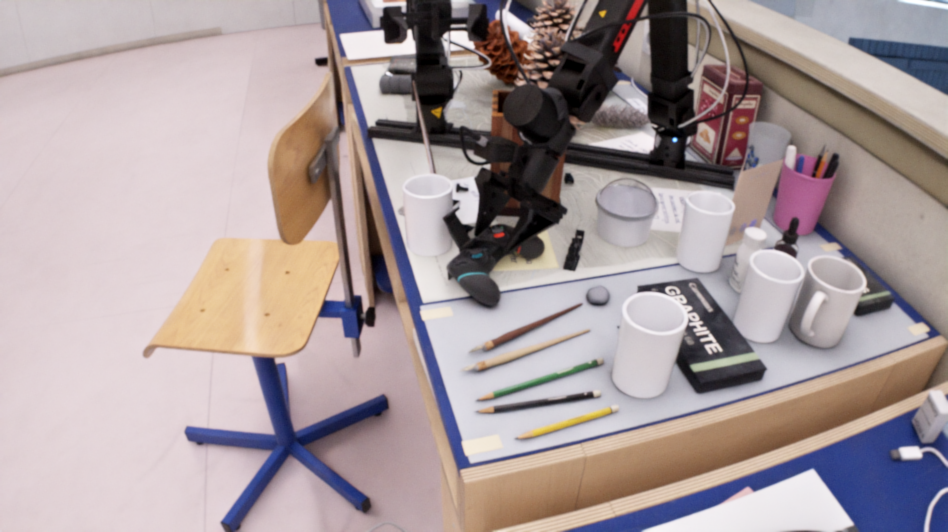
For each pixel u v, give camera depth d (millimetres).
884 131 861
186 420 1615
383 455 1556
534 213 874
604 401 700
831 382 718
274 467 1465
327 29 2861
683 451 690
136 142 3145
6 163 3003
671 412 685
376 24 2011
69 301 2018
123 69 4315
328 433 1583
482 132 1257
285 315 1193
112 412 1616
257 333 1144
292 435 1500
